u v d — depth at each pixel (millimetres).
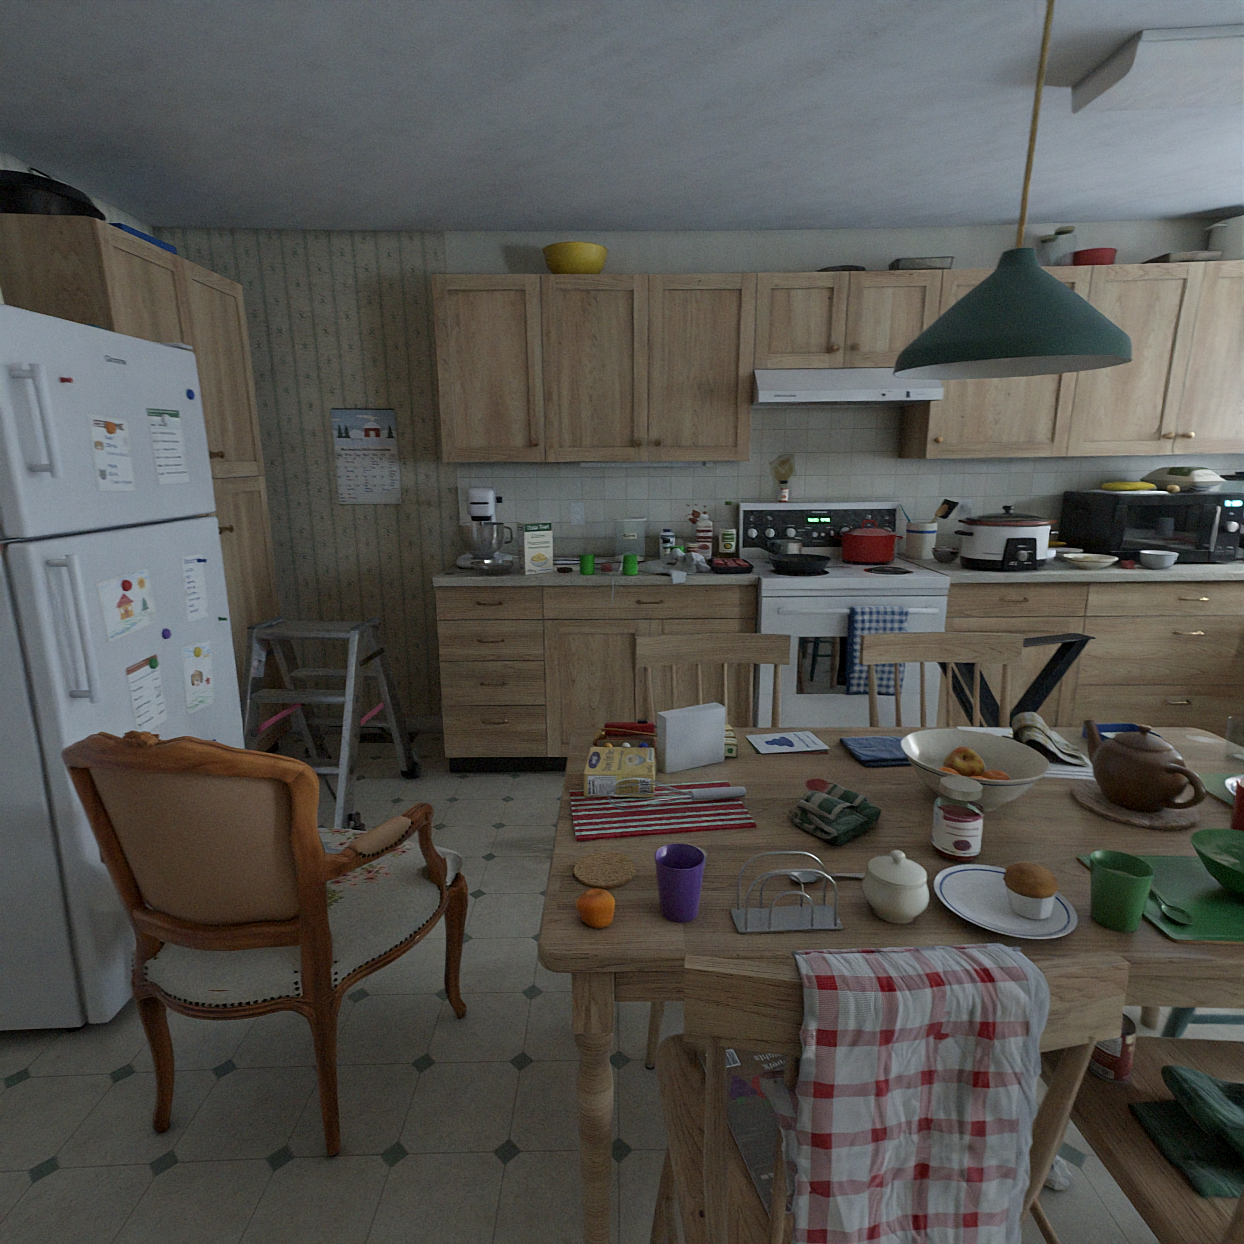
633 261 3432
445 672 3226
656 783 1419
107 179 2842
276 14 1778
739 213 3171
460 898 1846
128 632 1944
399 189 2882
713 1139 792
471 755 3309
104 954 1867
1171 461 3636
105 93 2180
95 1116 1685
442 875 1763
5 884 1804
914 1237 740
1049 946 1029
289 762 1326
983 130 2418
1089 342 1090
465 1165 1547
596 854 1244
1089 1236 1425
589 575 3135
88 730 1803
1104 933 1058
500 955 2168
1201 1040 1278
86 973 1856
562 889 1156
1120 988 741
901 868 1072
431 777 3356
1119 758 1380
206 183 2855
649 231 3406
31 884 1804
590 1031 1083
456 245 3415
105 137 2473
